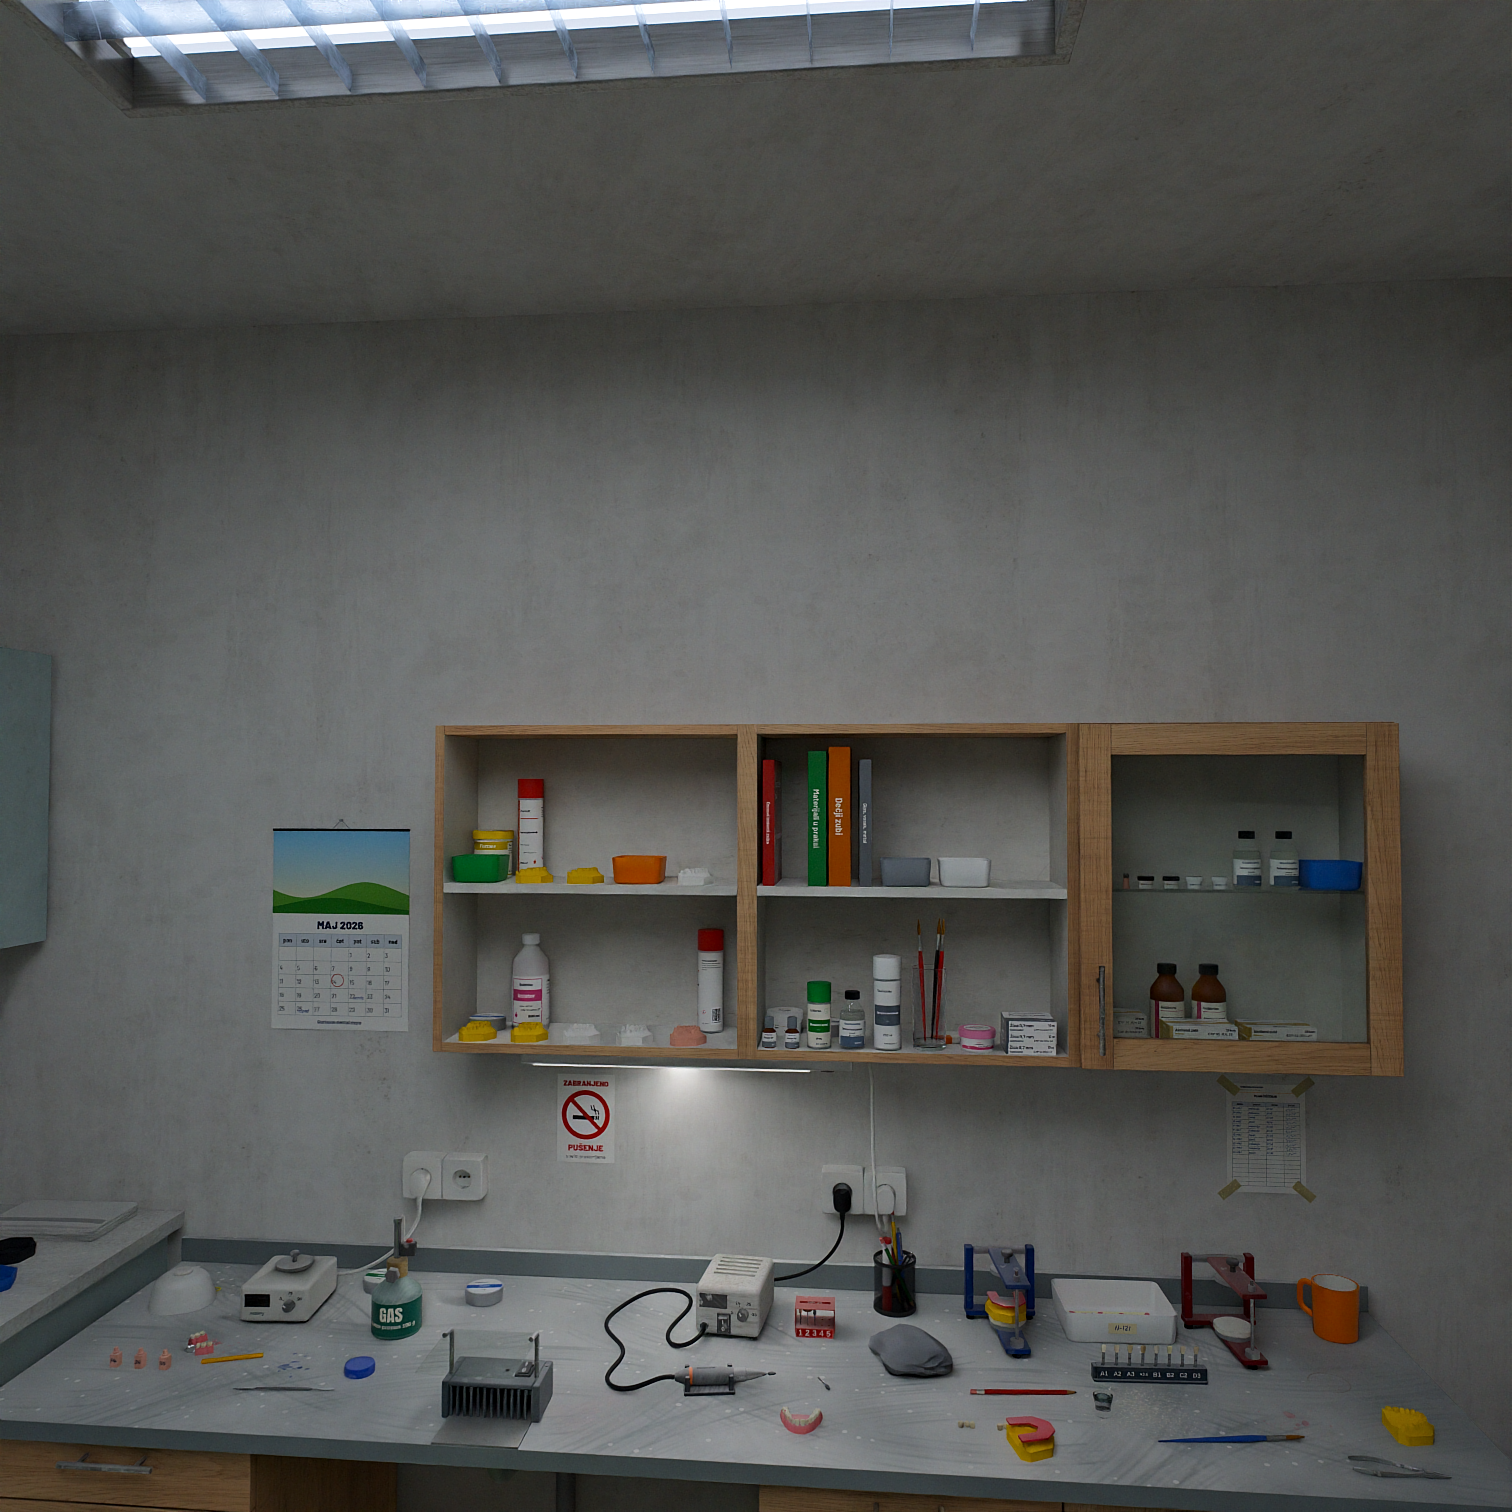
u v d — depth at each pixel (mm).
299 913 2485
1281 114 1735
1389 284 2306
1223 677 2315
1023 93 1684
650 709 2426
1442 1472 1717
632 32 1515
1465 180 1923
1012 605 2360
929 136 1795
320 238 2132
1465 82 1656
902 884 2159
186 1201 2494
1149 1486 1682
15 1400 1913
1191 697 2320
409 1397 1924
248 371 2534
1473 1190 2243
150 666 2537
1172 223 2071
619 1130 2407
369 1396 1927
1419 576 2285
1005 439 2371
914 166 1882
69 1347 2094
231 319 2502
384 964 2463
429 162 1872
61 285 2333
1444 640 2277
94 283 2324
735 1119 2385
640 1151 2402
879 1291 2233
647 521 2438
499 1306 2261
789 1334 2147
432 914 2459
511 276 2290
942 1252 2337
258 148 1831
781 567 2408
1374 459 2299
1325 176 1911
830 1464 1735
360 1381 1975
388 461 2497
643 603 2434
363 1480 2256
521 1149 2426
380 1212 2452
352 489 2503
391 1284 2145
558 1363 2038
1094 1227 2309
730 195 1975
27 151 1841
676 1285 2357
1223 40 1563
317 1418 1860
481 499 2475
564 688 2445
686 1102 2395
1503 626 2267
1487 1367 2231
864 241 2141
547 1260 2396
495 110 1727
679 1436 1809
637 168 1889
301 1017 2477
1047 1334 2148
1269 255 2195
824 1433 1818
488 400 2479
